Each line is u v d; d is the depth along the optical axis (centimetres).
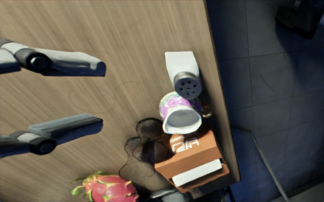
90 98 29.6
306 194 311.6
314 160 271.0
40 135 11.4
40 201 37.5
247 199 253.6
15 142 10.1
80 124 13.2
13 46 8.9
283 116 168.8
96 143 34.9
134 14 25.4
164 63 31.1
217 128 46.4
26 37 22.4
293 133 195.8
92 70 12.3
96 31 24.8
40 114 28.0
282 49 121.4
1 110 25.7
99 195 36.5
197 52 32.4
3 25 21.0
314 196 309.8
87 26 24.1
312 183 327.0
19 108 26.4
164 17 27.1
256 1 95.4
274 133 180.0
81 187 39.7
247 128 157.1
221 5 89.5
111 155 37.9
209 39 31.9
